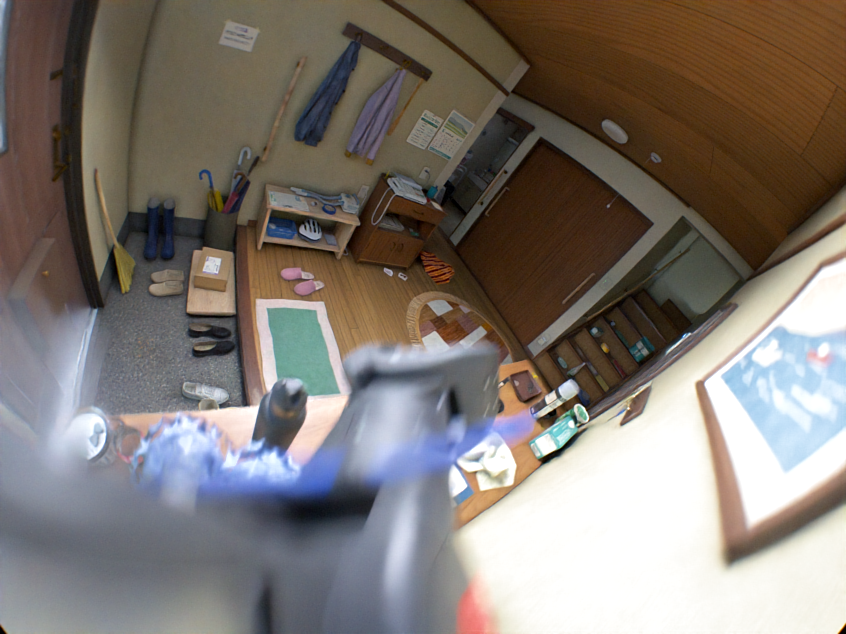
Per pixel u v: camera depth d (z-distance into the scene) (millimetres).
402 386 166
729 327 589
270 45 1195
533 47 1579
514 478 742
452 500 89
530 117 3153
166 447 167
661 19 530
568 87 1884
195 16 832
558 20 1028
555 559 216
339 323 1999
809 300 202
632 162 2274
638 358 2832
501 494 679
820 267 212
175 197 1602
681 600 72
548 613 134
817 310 165
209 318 1598
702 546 98
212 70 1135
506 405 958
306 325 1806
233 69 1200
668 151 1468
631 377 2702
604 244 2581
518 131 5335
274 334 1618
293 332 1715
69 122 479
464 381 190
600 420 958
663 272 3558
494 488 684
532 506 454
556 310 2980
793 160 471
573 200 2822
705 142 982
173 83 1056
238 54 1144
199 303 1526
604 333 3176
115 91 709
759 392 186
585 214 2725
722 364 363
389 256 2721
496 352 233
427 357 180
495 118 4970
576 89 1803
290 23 1139
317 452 95
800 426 93
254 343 1509
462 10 1419
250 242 2013
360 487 58
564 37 1166
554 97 2395
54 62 270
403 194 2218
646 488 237
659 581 99
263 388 1368
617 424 681
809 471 61
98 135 711
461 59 1749
